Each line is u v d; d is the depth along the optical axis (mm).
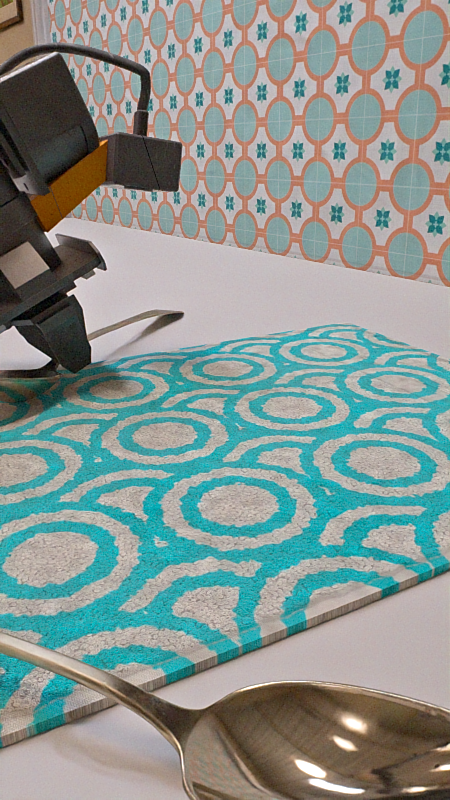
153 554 257
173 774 171
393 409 394
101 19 1224
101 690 175
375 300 686
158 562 252
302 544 262
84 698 190
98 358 509
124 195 1308
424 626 223
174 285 770
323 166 861
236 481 312
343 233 860
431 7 683
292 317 622
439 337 553
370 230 822
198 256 969
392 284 763
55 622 221
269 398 413
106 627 218
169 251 1018
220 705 179
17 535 271
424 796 149
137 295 721
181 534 270
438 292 720
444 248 741
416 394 417
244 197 1007
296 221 927
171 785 168
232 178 1020
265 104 921
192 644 210
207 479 314
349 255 861
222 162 1031
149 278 813
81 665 180
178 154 425
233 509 288
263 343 527
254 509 288
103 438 360
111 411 396
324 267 871
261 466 326
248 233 1020
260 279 798
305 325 594
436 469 321
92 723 186
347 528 273
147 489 306
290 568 248
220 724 175
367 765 164
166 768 172
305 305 667
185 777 157
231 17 935
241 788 162
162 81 1111
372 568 247
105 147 421
